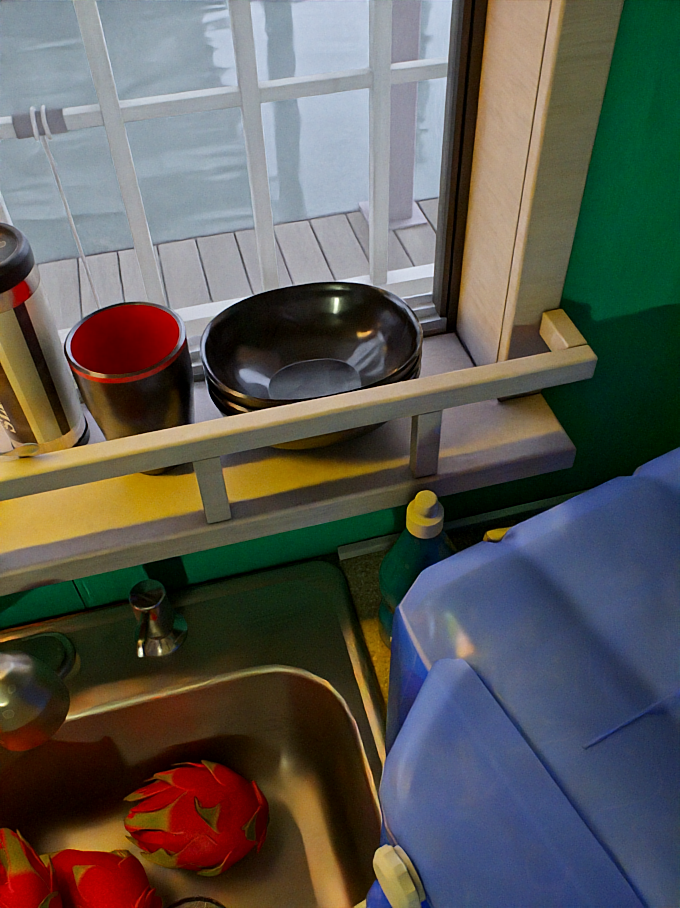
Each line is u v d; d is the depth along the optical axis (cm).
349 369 70.3
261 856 80.5
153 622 74.0
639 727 40.2
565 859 36.5
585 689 41.6
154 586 73.8
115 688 74.7
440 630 45.0
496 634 43.9
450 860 36.9
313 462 68.0
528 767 39.3
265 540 80.6
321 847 80.7
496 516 86.7
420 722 41.5
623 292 68.8
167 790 76.0
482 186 65.6
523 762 39.5
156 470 66.7
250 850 80.9
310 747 83.4
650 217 63.7
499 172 61.8
